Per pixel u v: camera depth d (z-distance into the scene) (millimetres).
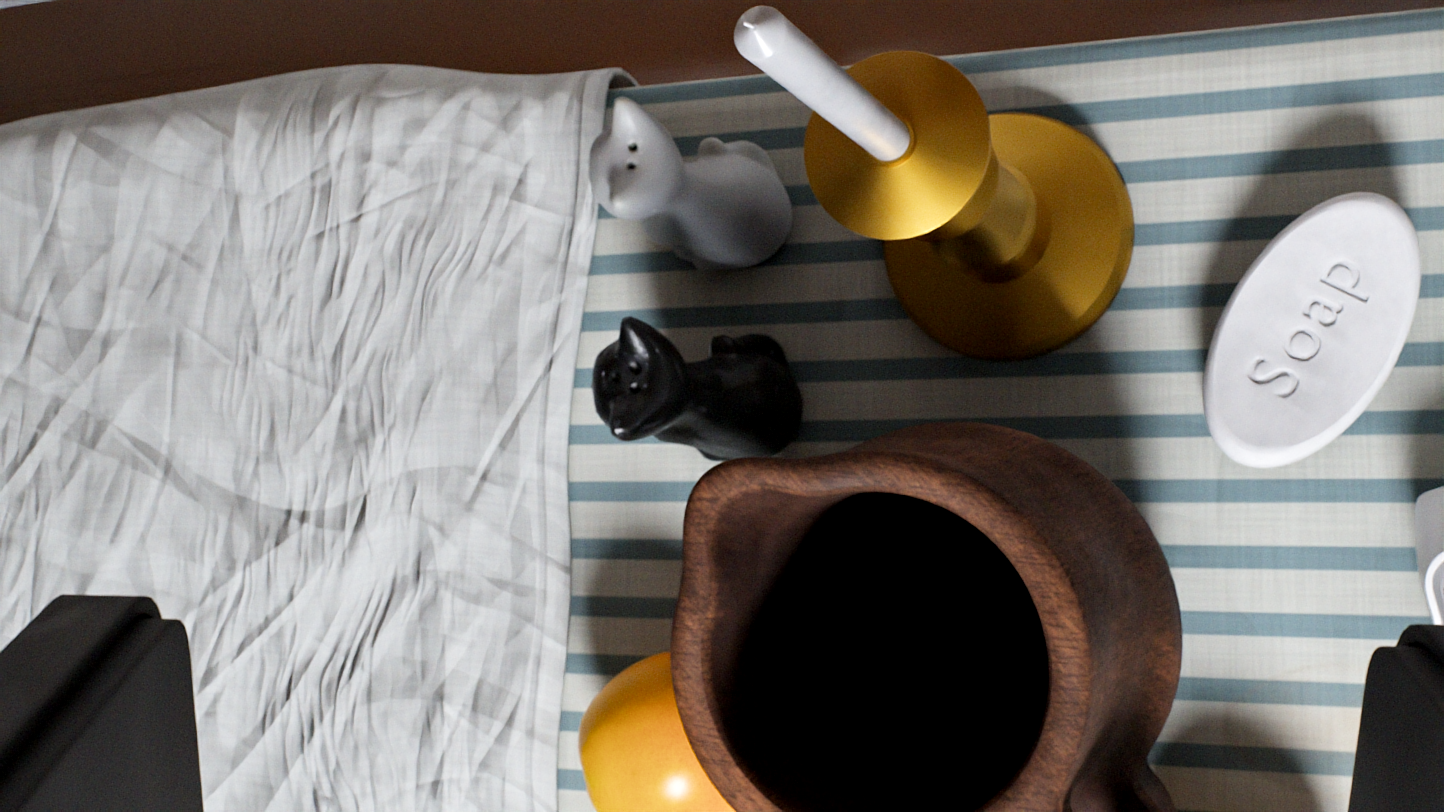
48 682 87
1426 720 90
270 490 680
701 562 420
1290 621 535
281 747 669
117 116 725
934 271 571
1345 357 511
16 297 736
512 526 636
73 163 722
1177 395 553
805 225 606
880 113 395
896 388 589
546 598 629
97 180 717
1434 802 89
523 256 643
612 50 1243
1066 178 557
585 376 634
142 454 705
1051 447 488
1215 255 552
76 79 1331
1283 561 537
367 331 668
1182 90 560
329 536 668
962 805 501
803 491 413
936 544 569
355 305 671
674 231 566
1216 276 551
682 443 567
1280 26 554
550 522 631
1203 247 554
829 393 598
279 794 668
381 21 1169
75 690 89
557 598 627
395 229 667
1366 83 539
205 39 1215
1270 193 547
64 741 83
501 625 635
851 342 596
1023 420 571
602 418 519
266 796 670
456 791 637
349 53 1252
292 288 683
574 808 623
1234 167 552
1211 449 548
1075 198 555
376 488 662
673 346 519
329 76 700
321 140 681
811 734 492
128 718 91
